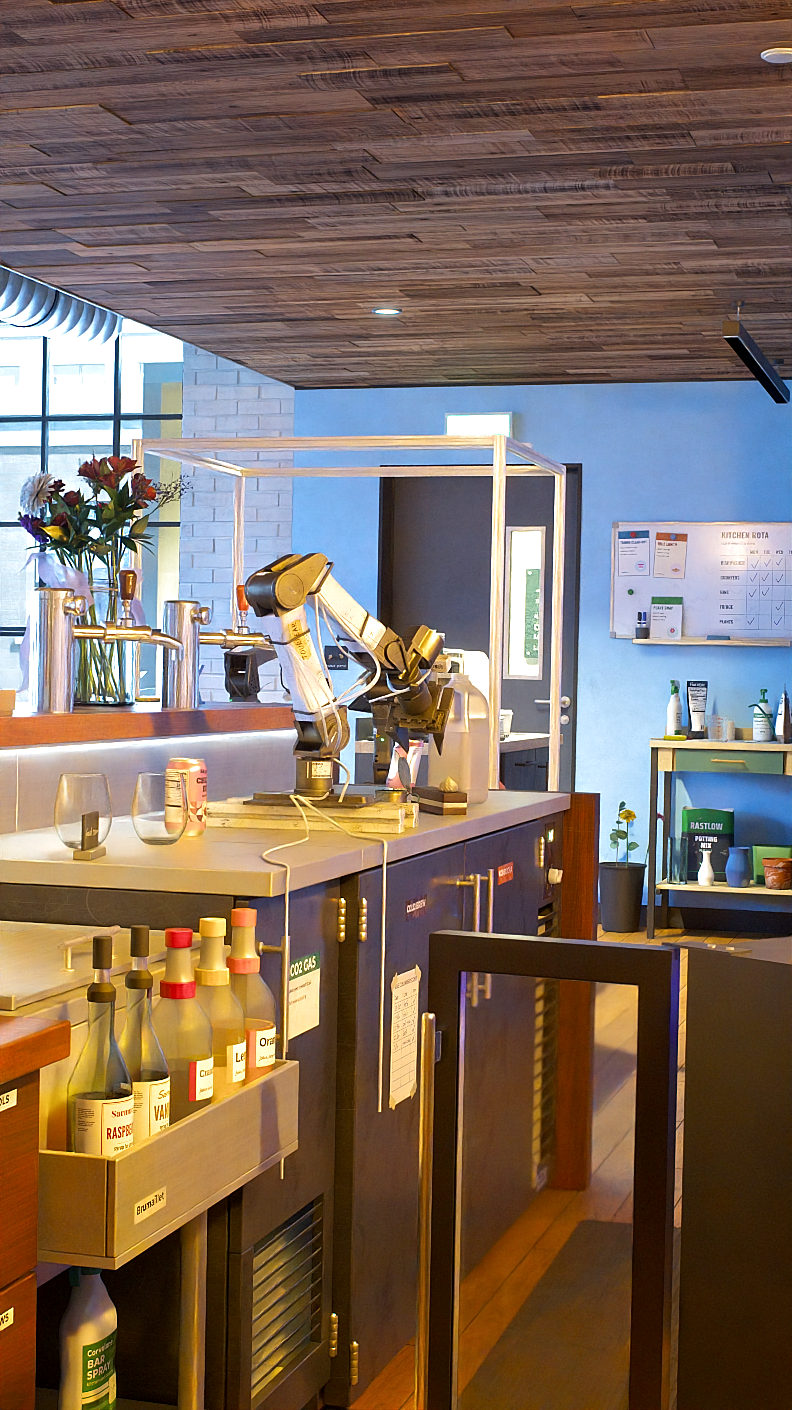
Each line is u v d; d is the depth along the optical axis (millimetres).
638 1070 2291
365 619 3484
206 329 8195
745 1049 2211
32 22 4300
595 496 9438
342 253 6658
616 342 8324
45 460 10337
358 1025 3083
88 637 3526
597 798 4570
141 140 5262
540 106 4867
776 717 9217
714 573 9271
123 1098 2178
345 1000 3082
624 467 9397
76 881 2763
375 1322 3210
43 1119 2174
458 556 9790
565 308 7572
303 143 5254
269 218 6147
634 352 8566
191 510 10012
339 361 8991
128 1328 2751
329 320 7930
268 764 4339
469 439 5795
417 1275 2340
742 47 4370
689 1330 2268
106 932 2464
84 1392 2579
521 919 4131
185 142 5274
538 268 6831
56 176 5672
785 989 2171
